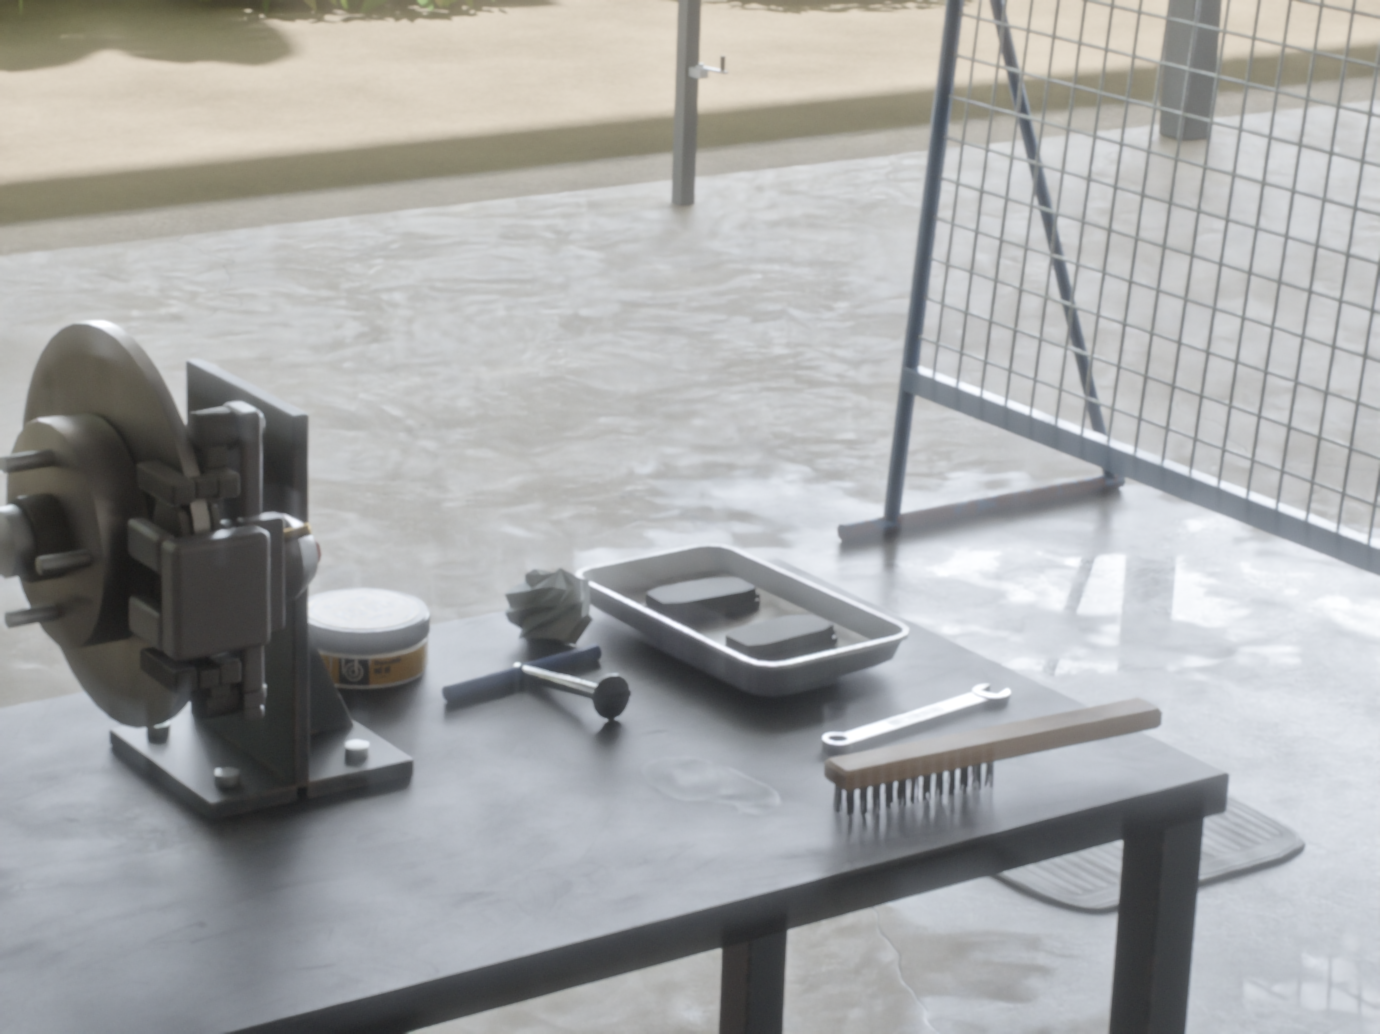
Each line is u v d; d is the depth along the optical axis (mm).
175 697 2032
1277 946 4003
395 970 1928
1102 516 5596
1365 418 6222
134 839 2094
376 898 2022
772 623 2444
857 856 2106
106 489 2010
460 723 2300
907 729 2317
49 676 4724
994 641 4993
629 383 6283
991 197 7947
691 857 2096
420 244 7296
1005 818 2172
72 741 2245
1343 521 5614
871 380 6360
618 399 6177
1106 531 5519
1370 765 4569
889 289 7049
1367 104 9257
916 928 4018
